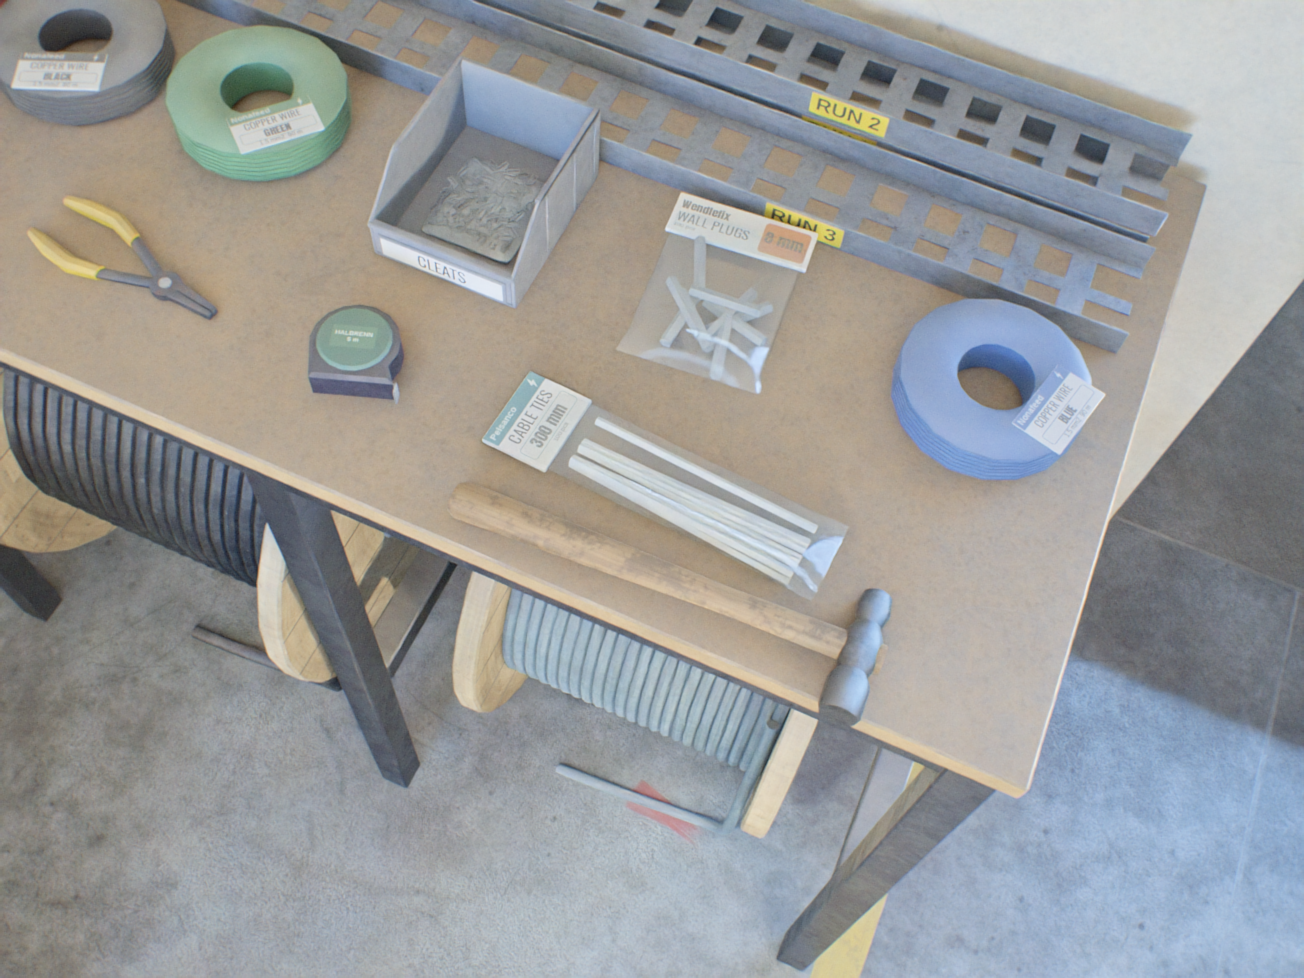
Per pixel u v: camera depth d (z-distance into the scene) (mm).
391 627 1491
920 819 1039
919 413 972
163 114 1120
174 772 1771
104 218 1047
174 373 994
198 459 1393
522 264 1015
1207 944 1748
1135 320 1079
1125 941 1743
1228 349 1348
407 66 1130
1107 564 2020
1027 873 1779
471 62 1064
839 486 983
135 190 1078
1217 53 1080
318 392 986
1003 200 1106
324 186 1093
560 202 1045
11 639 1848
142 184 1082
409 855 1738
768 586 939
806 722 1265
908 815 1043
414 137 1041
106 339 1005
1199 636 1970
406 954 1677
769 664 910
